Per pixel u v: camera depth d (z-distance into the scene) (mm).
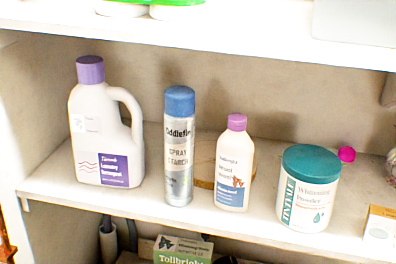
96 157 881
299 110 1092
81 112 839
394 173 937
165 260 1128
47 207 1052
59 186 918
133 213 854
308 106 1081
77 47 1104
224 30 703
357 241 801
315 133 1110
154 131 1157
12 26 725
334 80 1035
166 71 1132
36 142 967
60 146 1067
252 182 960
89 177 908
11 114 863
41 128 980
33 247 1010
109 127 859
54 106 1026
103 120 847
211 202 889
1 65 813
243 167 809
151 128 1172
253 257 1354
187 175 838
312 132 1111
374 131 1070
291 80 1061
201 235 1324
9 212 897
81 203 876
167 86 1151
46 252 1075
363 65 615
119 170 888
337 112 1070
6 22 725
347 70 1017
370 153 1099
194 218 841
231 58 1073
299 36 689
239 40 654
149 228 1405
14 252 869
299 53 630
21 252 962
